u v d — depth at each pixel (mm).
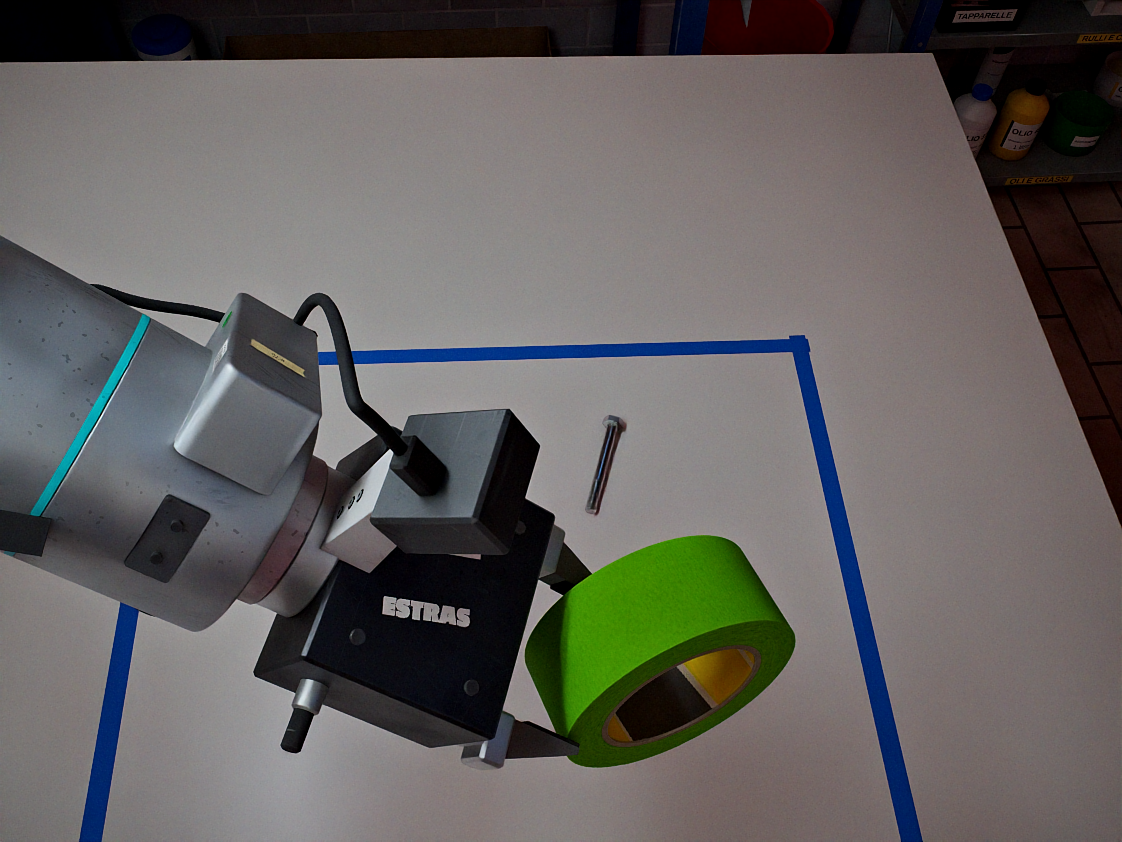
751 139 1188
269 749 790
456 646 414
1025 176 2283
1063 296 2236
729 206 1127
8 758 781
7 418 330
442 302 1040
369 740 796
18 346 333
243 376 342
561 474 933
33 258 360
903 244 1103
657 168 1157
